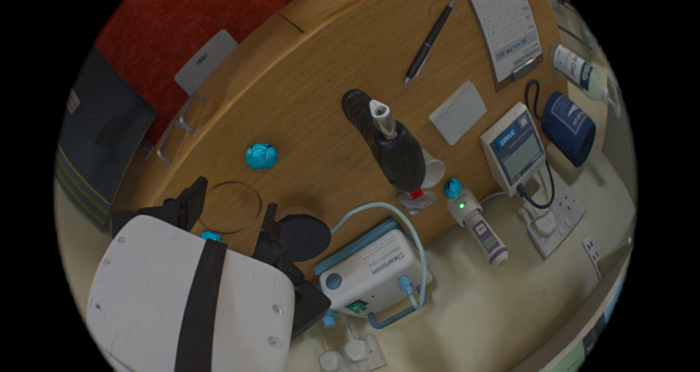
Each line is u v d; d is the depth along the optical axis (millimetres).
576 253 360
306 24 349
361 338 530
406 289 406
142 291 71
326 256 492
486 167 470
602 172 367
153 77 829
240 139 297
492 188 524
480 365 379
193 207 163
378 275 415
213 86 545
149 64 778
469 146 418
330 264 475
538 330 341
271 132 304
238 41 899
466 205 462
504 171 408
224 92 404
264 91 269
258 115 285
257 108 279
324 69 273
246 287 107
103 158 528
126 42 625
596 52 416
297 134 317
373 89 306
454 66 311
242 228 387
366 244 462
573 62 267
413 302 390
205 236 353
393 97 321
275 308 107
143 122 807
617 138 272
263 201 367
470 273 505
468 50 297
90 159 460
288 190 368
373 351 498
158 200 305
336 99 302
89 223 498
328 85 288
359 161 372
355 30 251
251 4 805
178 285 86
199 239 121
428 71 308
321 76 278
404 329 521
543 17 263
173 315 72
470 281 496
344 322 609
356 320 596
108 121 558
